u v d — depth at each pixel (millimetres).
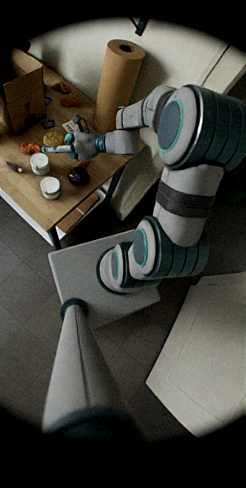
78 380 106
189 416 865
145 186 1111
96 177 766
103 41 625
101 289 632
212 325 1177
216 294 1326
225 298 1221
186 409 916
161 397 1140
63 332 261
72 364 132
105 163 794
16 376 1188
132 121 446
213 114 188
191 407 899
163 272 289
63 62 815
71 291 607
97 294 625
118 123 571
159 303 1597
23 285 1365
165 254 275
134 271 407
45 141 738
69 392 94
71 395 90
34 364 1243
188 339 1295
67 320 336
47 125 772
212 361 996
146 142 888
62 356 159
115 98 647
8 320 1276
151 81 650
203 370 1008
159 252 275
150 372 1429
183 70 553
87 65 756
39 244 1471
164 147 238
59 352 180
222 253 1900
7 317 1280
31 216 660
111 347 1409
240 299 1099
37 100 673
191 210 253
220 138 200
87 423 70
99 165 784
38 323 1325
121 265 439
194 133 199
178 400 1008
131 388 1361
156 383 1277
